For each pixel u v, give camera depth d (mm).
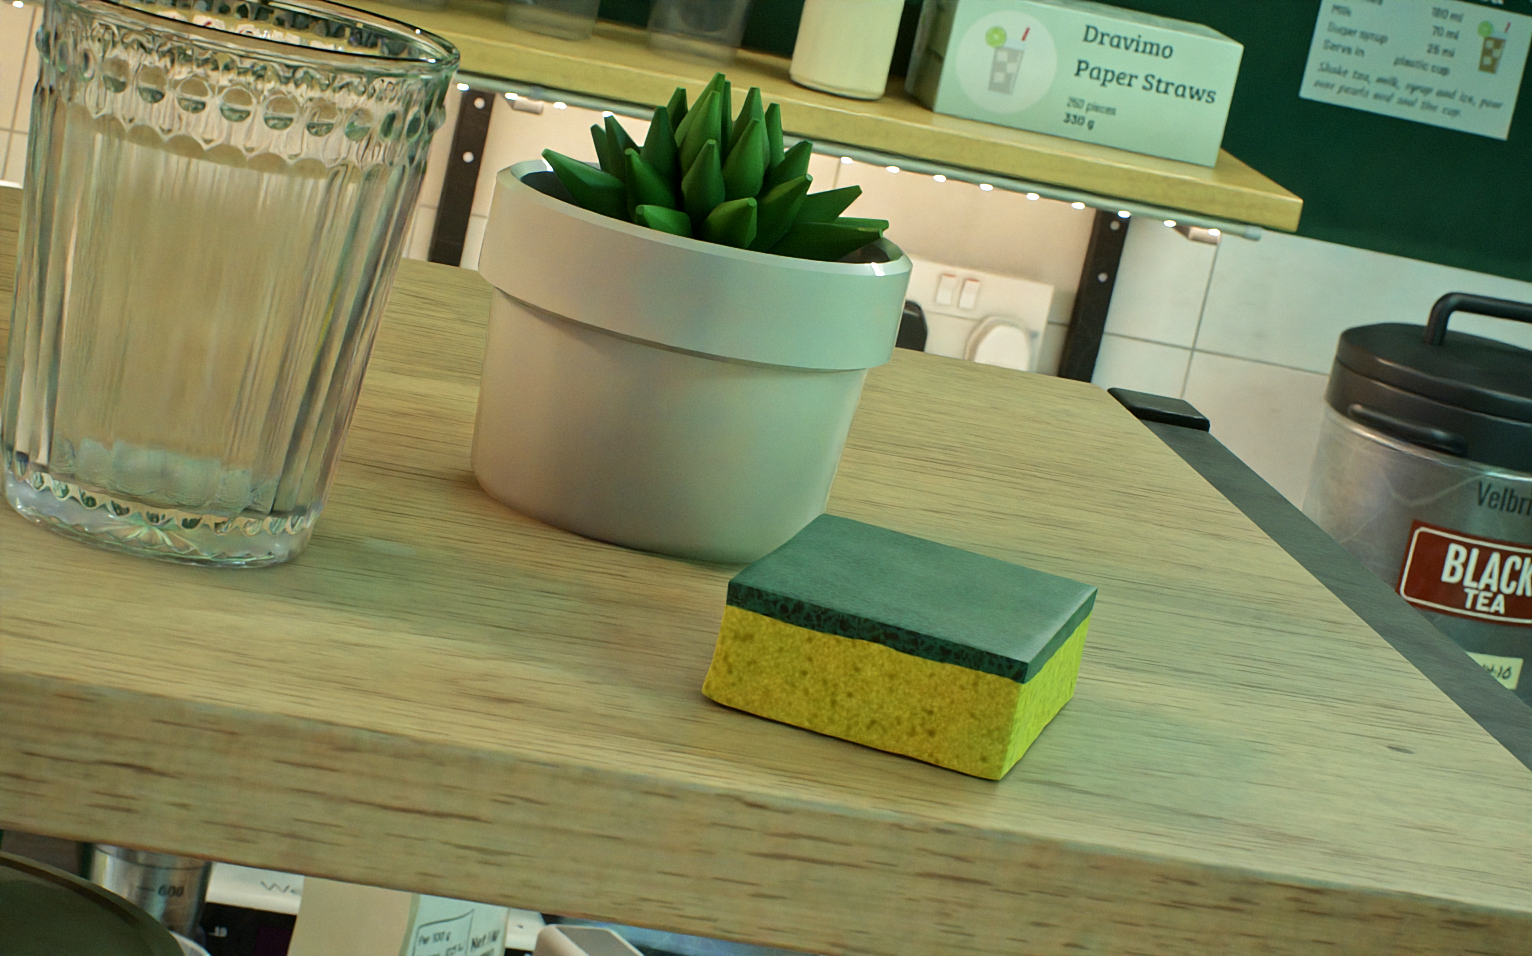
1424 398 3122
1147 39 3164
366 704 775
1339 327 3436
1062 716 875
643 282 912
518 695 802
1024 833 788
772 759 798
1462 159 3420
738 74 3118
